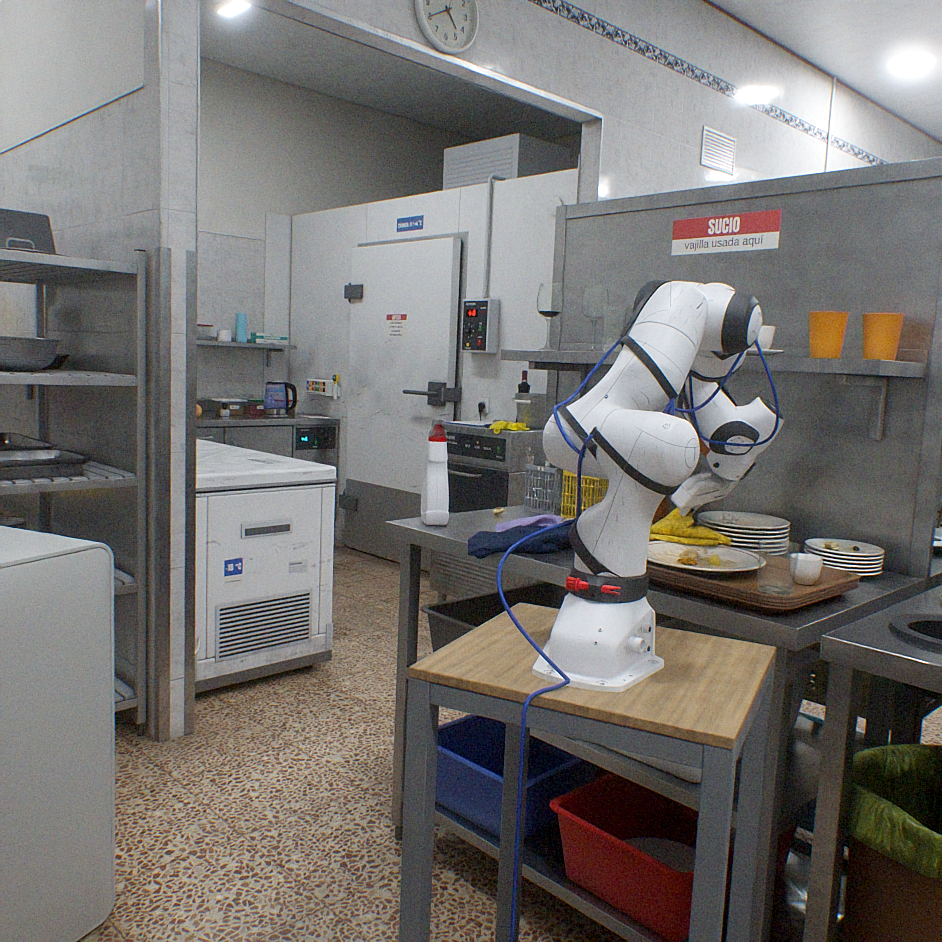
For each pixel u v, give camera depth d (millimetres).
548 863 1993
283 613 3393
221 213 5944
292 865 2196
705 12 4499
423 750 1271
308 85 6215
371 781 2651
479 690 1221
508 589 2433
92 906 1891
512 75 3601
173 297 2707
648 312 1360
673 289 1367
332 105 6451
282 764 2735
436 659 1305
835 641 1403
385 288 5440
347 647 3869
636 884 1777
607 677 1224
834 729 1424
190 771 2663
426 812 1287
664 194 2289
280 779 2638
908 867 1342
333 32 3117
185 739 2880
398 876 2170
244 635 3283
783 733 1527
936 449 1839
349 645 3897
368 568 5345
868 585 1778
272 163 6166
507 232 4774
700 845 1100
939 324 1822
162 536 2771
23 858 1717
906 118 6355
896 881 1378
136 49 2712
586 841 1867
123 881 2099
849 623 1494
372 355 5570
